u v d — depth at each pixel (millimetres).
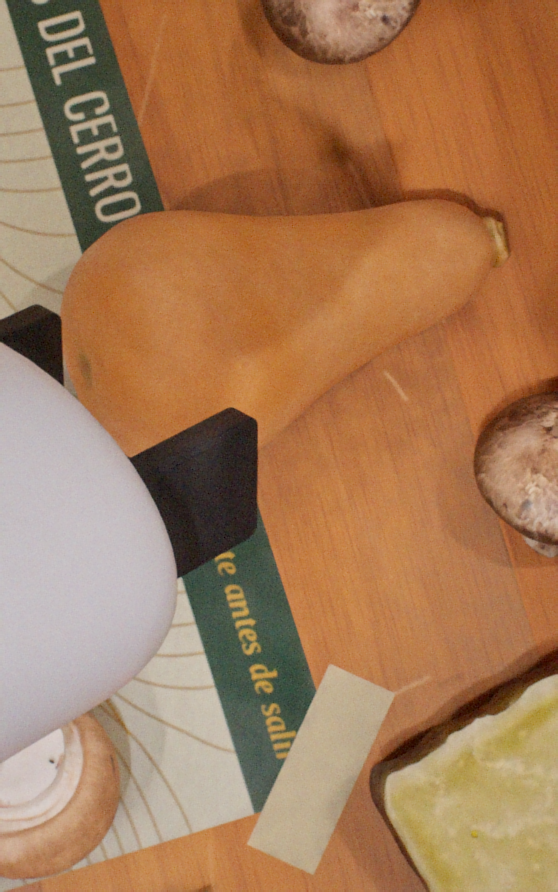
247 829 622
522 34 669
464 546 639
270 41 667
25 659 288
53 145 659
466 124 663
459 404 647
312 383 604
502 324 651
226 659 631
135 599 300
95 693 302
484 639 633
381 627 634
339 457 643
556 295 653
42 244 653
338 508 640
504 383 648
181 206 657
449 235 624
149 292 582
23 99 662
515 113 664
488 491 615
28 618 289
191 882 619
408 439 644
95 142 660
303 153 661
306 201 658
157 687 629
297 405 604
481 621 634
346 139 662
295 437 644
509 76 666
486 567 637
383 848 622
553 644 633
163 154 660
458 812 595
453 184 659
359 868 621
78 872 619
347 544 638
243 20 668
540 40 668
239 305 585
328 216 622
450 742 593
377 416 646
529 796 598
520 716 596
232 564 636
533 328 651
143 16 668
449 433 645
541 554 630
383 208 629
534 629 634
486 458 616
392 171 660
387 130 662
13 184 657
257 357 587
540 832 599
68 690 296
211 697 629
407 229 620
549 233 657
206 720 627
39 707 293
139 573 300
